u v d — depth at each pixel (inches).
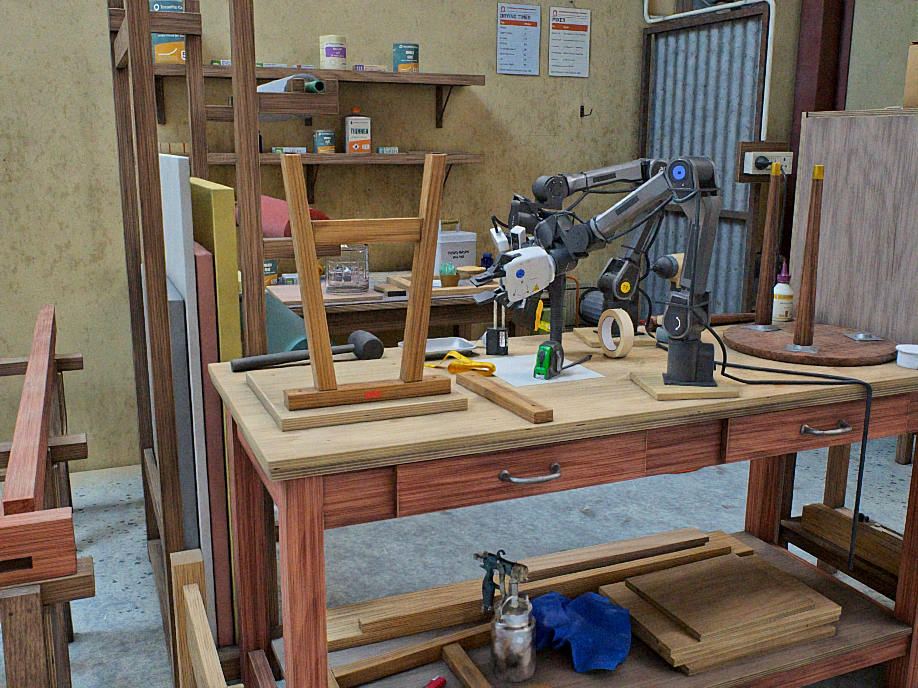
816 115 94.22
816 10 174.42
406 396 62.97
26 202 130.49
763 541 100.71
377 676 74.09
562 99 161.45
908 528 82.35
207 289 81.12
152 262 74.64
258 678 75.44
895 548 91.00
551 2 156.78
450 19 150.19
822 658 78.54
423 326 62.53
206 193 82.59
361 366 71.94
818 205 76.29
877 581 92.31
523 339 86.69
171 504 79.44
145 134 72.40
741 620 78.11
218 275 80.87
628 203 69.61
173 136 136.67
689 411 65.11
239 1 73.17
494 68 155.08
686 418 65.33
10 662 54.41
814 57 175.90
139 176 72.87
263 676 75.73
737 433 68.44
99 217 134.84
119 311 138.73
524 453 61.12
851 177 90.37
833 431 70.15
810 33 176.33
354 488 57.38
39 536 55.80
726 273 151.10
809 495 134.50
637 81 166.82
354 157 139.64
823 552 99.02
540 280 74.73
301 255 58.08
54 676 55.69
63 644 80.38
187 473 83.83
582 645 79.28
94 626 96.68
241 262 78.68
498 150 158.52
